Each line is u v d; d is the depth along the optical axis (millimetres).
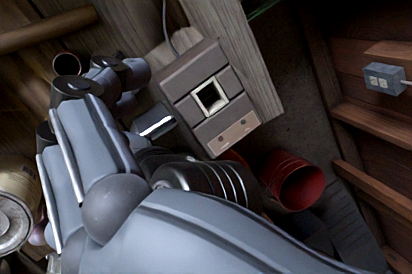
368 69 1063
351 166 1649
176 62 511
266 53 1380
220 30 546
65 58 486
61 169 82
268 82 615
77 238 65
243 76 593
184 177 208
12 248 442
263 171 1544
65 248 65
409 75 987
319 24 1366
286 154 1513
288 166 1415
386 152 1508
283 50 1401
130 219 51
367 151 1656
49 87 495
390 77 994
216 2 527
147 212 51
